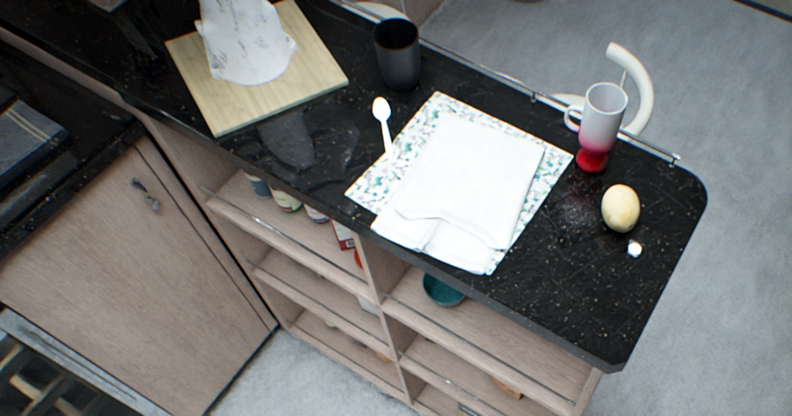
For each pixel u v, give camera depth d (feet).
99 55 3.409
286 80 3.337
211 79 3.317
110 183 3.668
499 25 8.694
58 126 3.457
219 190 4.285
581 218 3.045
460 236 2.943
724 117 8.069
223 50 3.151
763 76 8.452
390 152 3.143
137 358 4.576
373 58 3.490
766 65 8.555
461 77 3.451
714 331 6.626
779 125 8.046
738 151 7.811
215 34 3.078
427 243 2.927
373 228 2.935
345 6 4.995
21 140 3.391
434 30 8.590
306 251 4.090
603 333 2.761
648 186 3.154
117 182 3.708
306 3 3.676
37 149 3.368
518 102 3.383
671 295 6.807
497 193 3.041
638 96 8.177
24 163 3.345
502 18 8.764
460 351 3.809
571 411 3.664
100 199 3.658
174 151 3.784
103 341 4.200
